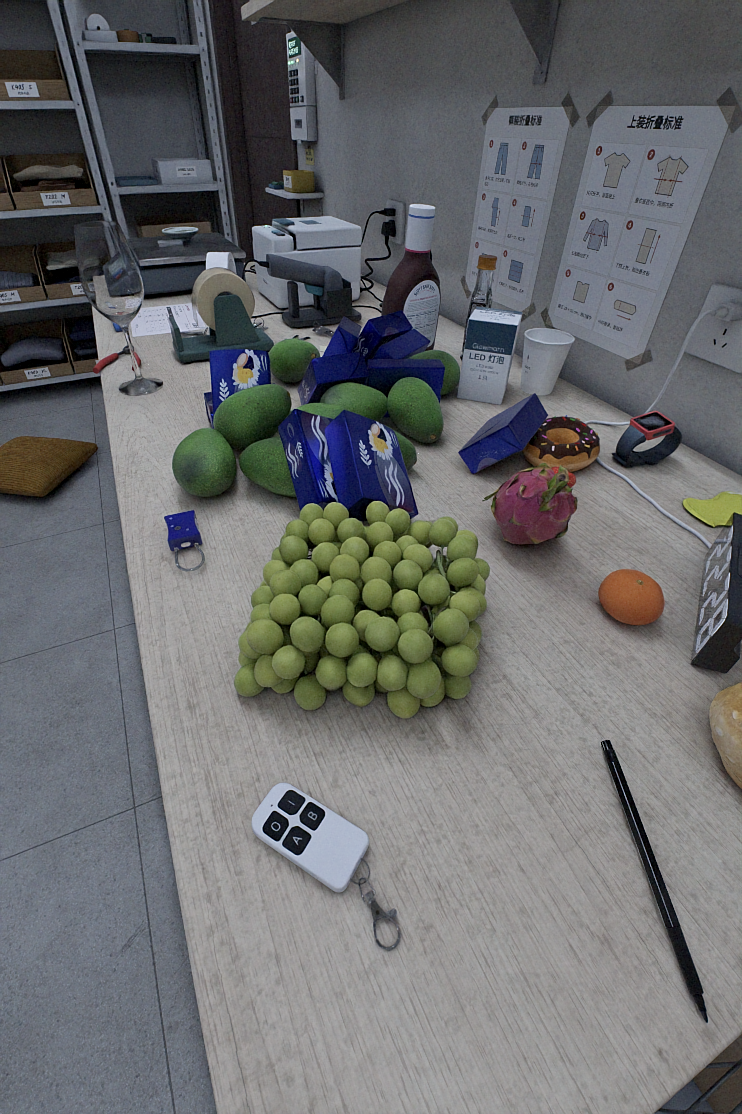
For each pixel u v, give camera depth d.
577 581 0.465
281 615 0.339
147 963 0.927
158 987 0.901
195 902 0.268
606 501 0.566
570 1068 0.220
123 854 1.070
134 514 0.533
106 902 1.001
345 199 1.403
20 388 2.925
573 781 0.322
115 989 0.896
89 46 2.001
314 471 0.473
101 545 1.851
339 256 1.091
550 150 0.752
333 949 0.253
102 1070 0.812
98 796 1.162
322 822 0.291
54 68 2.259
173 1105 0.785
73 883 1.024
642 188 0.642
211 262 1.070
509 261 0.897
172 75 2.471
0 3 2.078
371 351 0.748
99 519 1.971
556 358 0.739
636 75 0.606
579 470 0.616
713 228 0.580
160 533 0.509
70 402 2.783
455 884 0.277
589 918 0.265
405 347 0.735
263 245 1.082
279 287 1.078
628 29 0.597
